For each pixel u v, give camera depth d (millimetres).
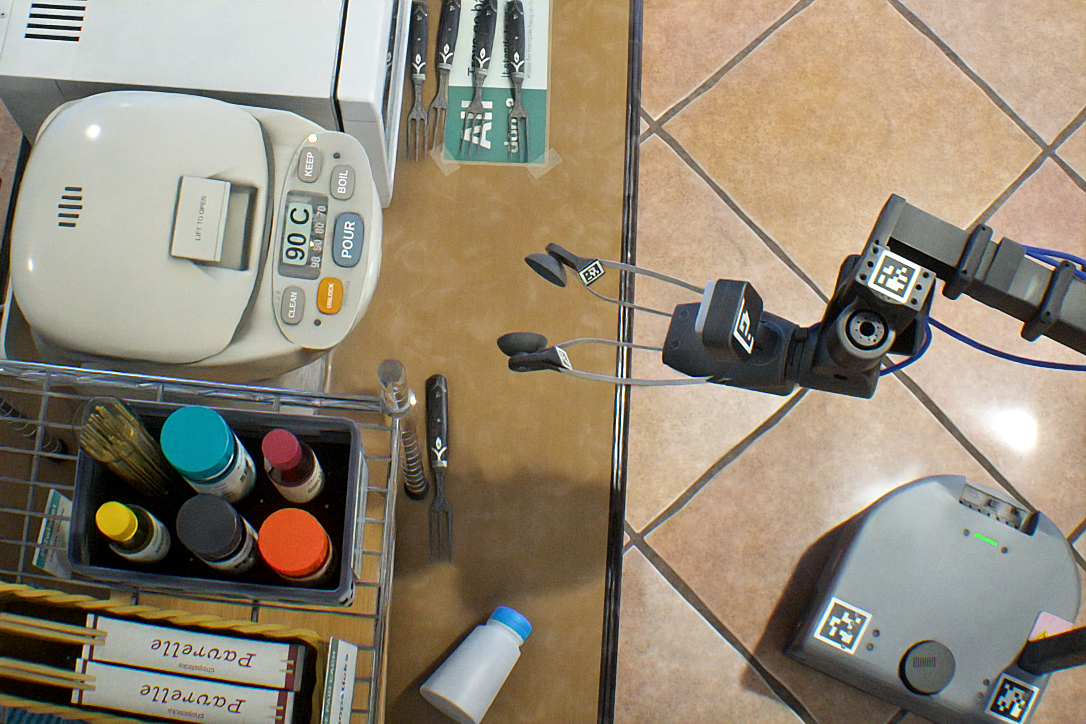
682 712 1943
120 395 1262
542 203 1527
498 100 1578
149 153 1188
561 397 1435
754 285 2233
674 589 2026
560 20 1621
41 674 956
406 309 1475
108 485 1046
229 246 1177
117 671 942
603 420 1425
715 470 2107
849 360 1046
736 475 2101
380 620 1007
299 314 1144
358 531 988
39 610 999
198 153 1192
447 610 1339
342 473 1054
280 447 925
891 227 1065
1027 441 2116
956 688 1803
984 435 2122
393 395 1027
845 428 2131
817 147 2336
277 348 1133
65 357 1170
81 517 973
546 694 1303
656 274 1206
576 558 1363
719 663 1975
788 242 2265
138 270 1143
